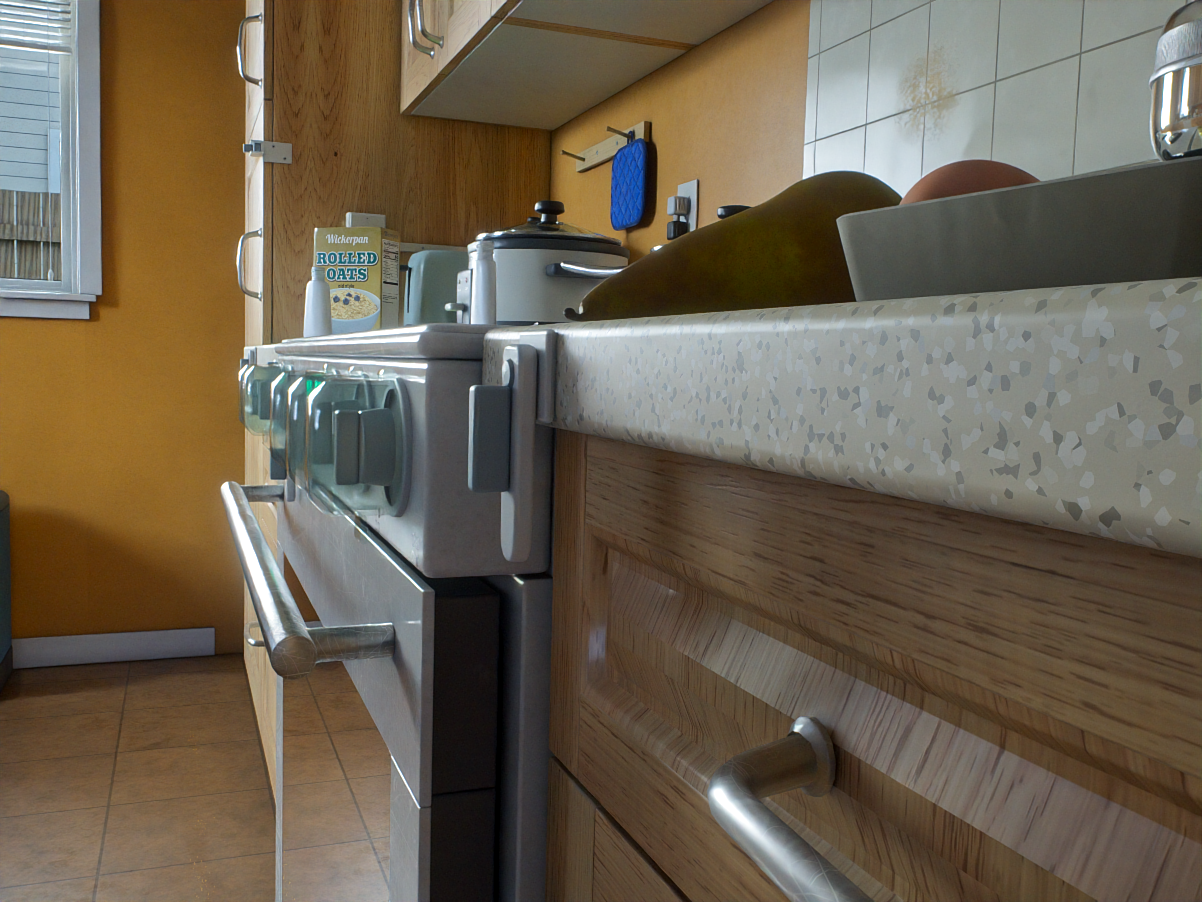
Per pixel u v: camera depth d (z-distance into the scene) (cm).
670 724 39.1
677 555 36.7
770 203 41.2
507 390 38.3
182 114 306.7
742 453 25.4
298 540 97.4
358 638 53.4
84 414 304.1
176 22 304.1
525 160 233.6
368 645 53.5
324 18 216.1
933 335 18.9
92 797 217.3
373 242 190.4
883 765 26.3
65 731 254.3
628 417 31.6
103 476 307.2
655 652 38.7
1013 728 22.9
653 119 185.0
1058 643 20.8
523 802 50.3
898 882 26.7
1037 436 16.6
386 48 221.0
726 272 41.3
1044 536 21.2
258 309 228.5
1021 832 22.1
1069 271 24.2
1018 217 25.1
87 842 197.4
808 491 29.1
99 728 256.9
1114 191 22.8
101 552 308.7
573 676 46.4
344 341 67.9
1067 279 24.3
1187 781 18.3
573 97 204.1
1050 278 24.7
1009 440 17.1
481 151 229.9
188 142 307.9
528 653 49.8
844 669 28.9
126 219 303.8
